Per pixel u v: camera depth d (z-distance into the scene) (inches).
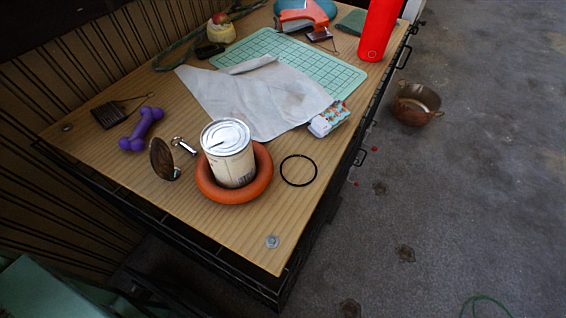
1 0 16.38
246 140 15.20
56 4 19.05
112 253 36.01
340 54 27.67
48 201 25.16
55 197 25.74
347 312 36.07
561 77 69.54
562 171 51.49
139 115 21.57
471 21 86.19
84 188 27.97
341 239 42.05
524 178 50.20
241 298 36.64
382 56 26.99
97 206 30.46
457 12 89.63
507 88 66.16
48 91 21.42
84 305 14.17
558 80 68.74
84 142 19.76
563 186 49.45
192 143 20.04
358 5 61.38
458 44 77.64
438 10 90.07
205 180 17.06
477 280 39.10
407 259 40.53
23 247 24.99
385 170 50.15
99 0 21.31
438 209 45.71
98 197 30.05
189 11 30.60
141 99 22.68
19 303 14.24
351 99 23.57
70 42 21.34
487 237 43.05
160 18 27.73
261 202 17.37
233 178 16.54
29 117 21.02
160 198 17.27
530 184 49.44
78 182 27.06
